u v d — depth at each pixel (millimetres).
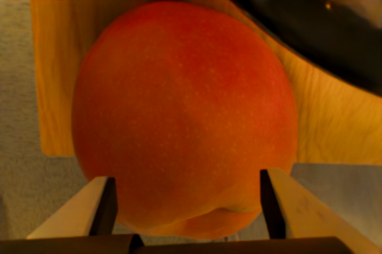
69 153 275
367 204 717
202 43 176
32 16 219
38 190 1553
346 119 272
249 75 175
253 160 173
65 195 1578
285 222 127
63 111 255
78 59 234
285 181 147
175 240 1784
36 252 53
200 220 199
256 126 172
